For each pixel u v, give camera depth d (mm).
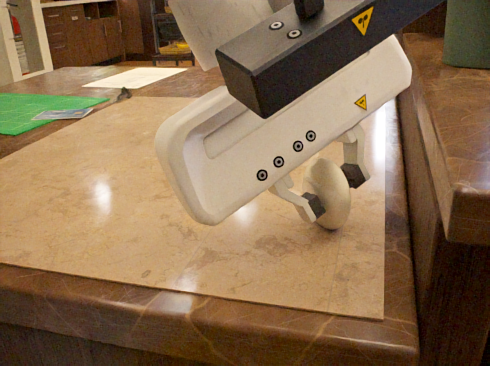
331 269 313
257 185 305
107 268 325
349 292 290
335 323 267
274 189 324
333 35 188
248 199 305
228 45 192
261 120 303
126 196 435
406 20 210
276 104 192
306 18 191
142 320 289
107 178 478
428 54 544
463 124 285
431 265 252
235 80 193
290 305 280
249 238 356
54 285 312
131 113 719
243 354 277
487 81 398
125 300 294
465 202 200
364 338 255
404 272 310
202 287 301
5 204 430
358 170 343
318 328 264
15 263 335
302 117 311
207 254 337
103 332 305
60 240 364
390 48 329
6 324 347
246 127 300
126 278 313
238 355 279
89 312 300
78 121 690
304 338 260
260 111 191
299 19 192
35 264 333
